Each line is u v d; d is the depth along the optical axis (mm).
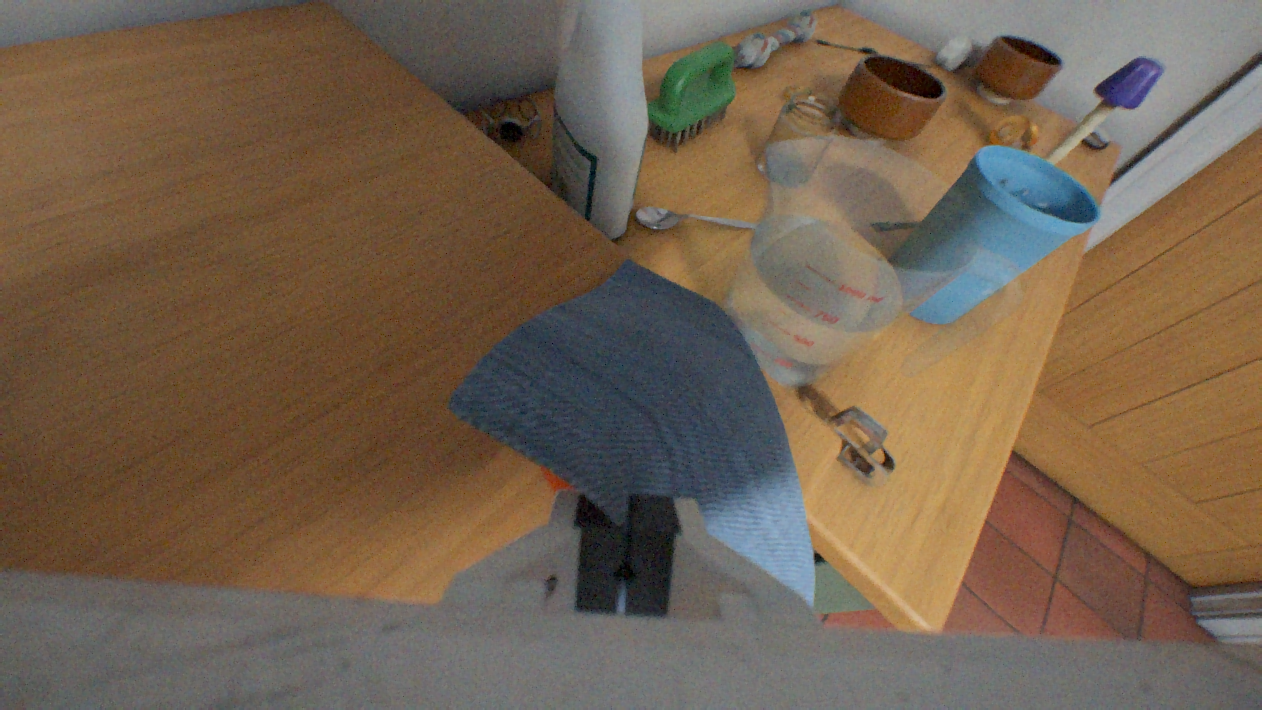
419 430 157
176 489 134
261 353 164
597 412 103
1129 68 462
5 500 125
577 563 82
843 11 911
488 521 144
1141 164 746
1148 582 1101
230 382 156
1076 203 339
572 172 357
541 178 435
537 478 155
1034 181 360
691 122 488
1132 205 782
